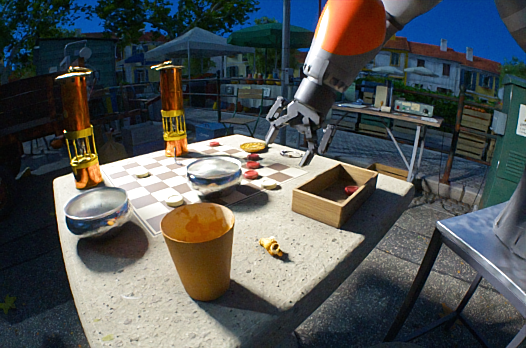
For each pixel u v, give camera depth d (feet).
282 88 9.100
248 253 1.159
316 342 2.994
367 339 2.966
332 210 1.337
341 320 3.321
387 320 3.232
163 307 0.833
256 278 1.007
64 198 1.577
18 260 3.750
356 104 7.250
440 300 3.428
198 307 0.850
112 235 1.141
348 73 1.397
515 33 0.969
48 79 4.979
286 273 1.037
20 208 5.723
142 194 1.691
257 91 10.186
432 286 3.756
